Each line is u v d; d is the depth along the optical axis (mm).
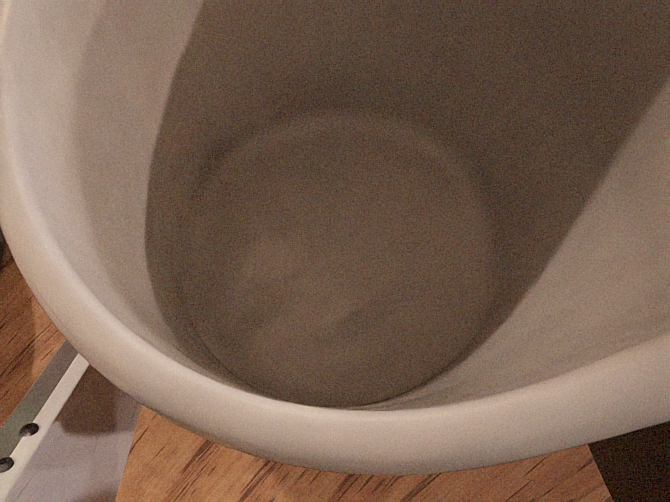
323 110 133
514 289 107
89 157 81
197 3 89
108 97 84
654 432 70
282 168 138
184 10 88
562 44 87
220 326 139
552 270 92
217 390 51
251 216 139
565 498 123
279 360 134
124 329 55
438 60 107
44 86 67
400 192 130
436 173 129
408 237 129
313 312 133
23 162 60
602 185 84
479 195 124
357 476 134
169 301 116
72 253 62
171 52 93
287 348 134
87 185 79
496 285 120
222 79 110
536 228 103
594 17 82
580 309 70
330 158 135
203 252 142
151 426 149
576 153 91
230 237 140
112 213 89
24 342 161
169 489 146
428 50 106
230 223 140
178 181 123
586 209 87
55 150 70
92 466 88
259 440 50
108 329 54
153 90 96
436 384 98
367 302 130
